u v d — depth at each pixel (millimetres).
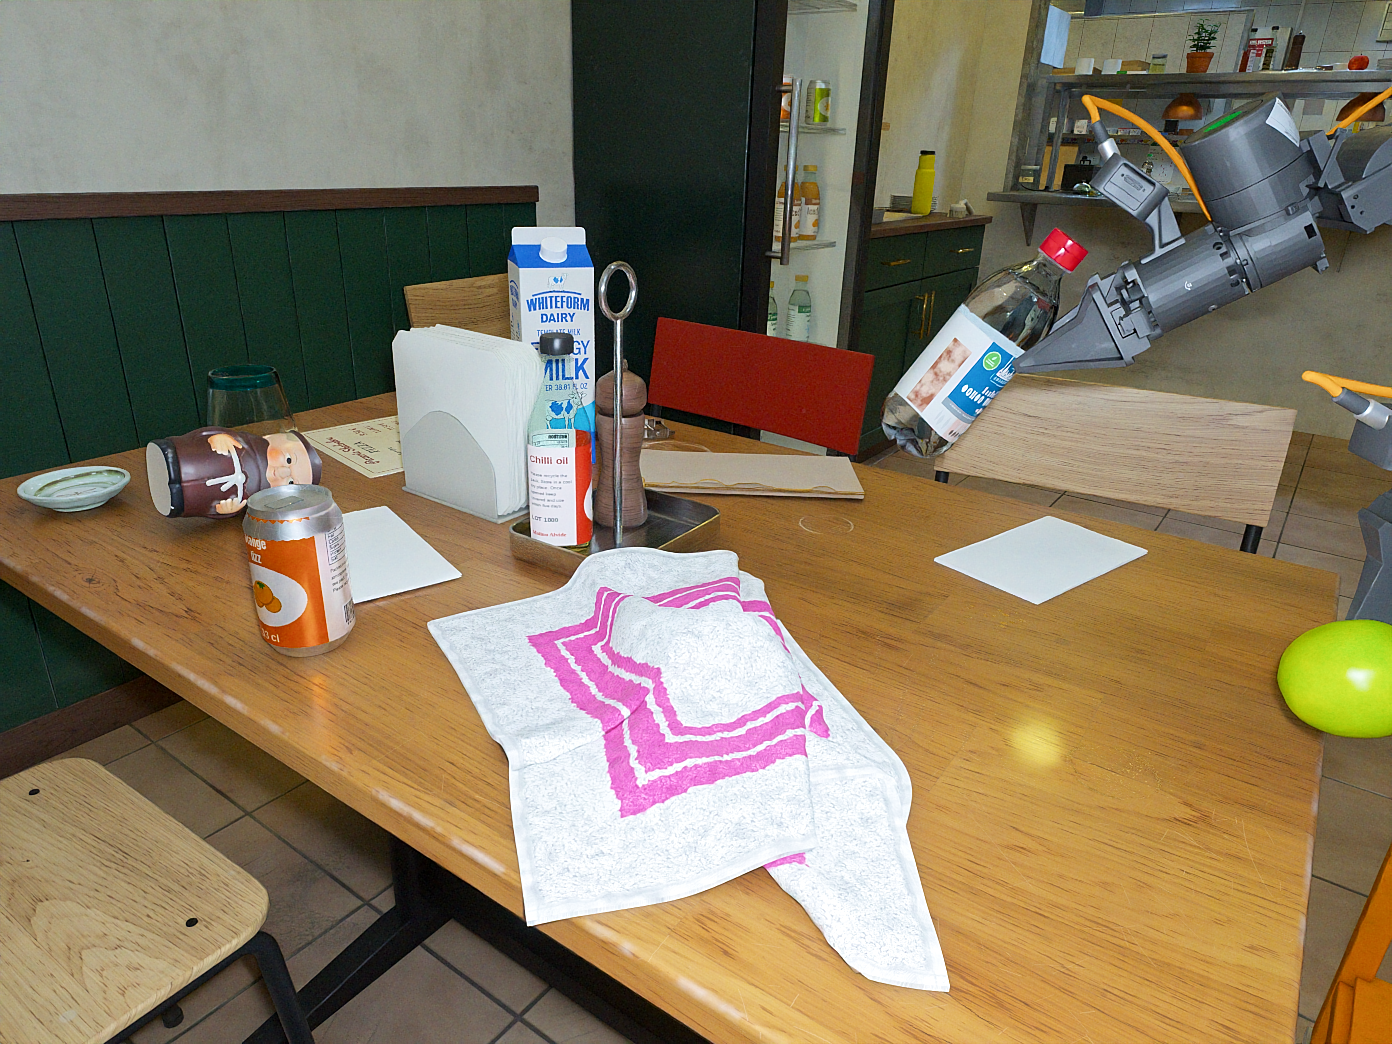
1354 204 577
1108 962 434
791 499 998
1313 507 3214
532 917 446
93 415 1635
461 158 2148
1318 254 603
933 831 515
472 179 2188
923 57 3957
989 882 480
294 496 651
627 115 2282
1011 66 4374
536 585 785
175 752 1751
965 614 760
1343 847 1607
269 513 620
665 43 2160
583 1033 1225
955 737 599
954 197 4633
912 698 640
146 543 840
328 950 1337
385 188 1983
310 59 1800
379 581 771
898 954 427
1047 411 1371
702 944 437
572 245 1015
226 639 685
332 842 1541
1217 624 758
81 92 1507
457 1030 1223
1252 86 4191
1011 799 543
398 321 2108
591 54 2291
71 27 1473
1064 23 5223
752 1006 406
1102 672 681
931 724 612
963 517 964
